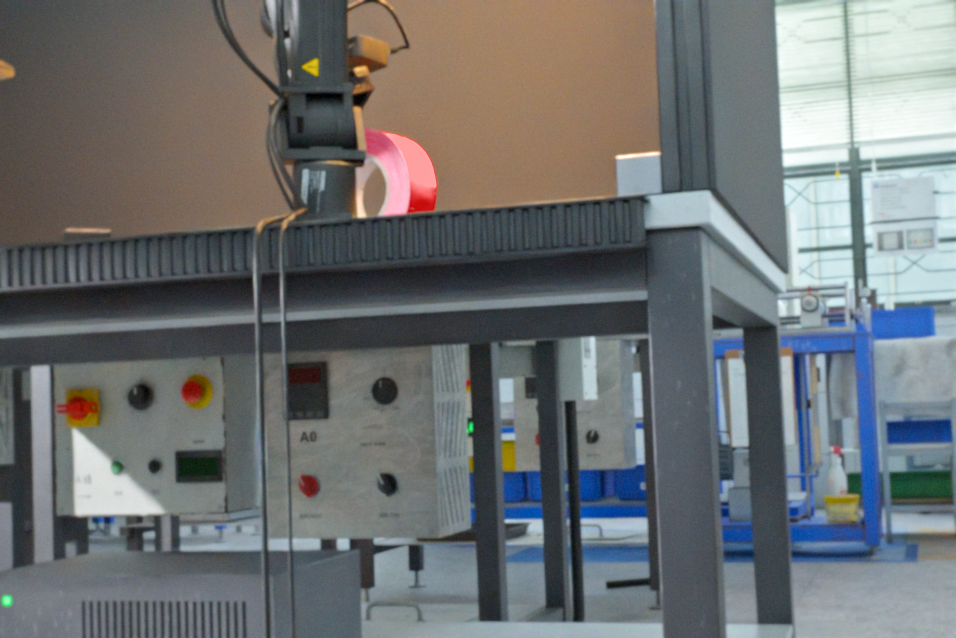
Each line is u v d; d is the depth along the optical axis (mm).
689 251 1155
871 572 4198
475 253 1168
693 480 1145
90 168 2303
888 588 3841
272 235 1228
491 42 2106
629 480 5451
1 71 1671
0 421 2614
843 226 6714
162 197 2261
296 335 2115
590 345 2652
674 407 1152
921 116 6550
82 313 1324
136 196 2275
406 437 2186
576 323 1987
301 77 1282
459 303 1901
